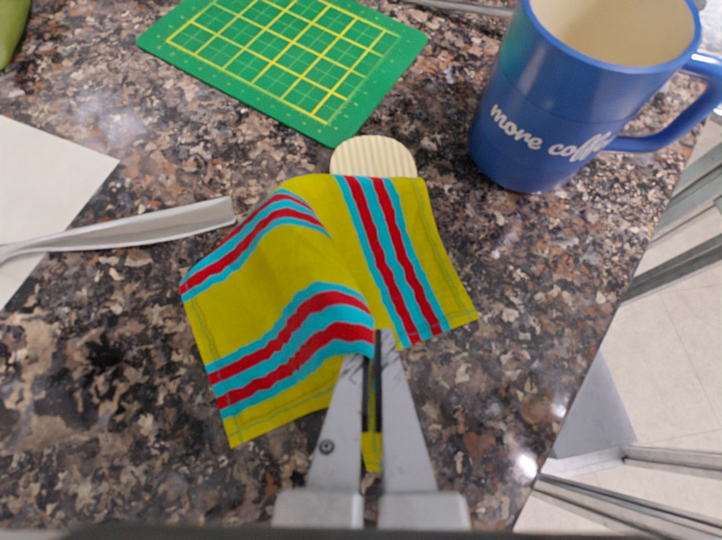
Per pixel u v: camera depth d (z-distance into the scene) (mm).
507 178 235
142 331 202
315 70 274
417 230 223
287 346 171
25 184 231
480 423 192
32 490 173
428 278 219
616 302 220
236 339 198
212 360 196
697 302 1212
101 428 183
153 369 195
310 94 265
